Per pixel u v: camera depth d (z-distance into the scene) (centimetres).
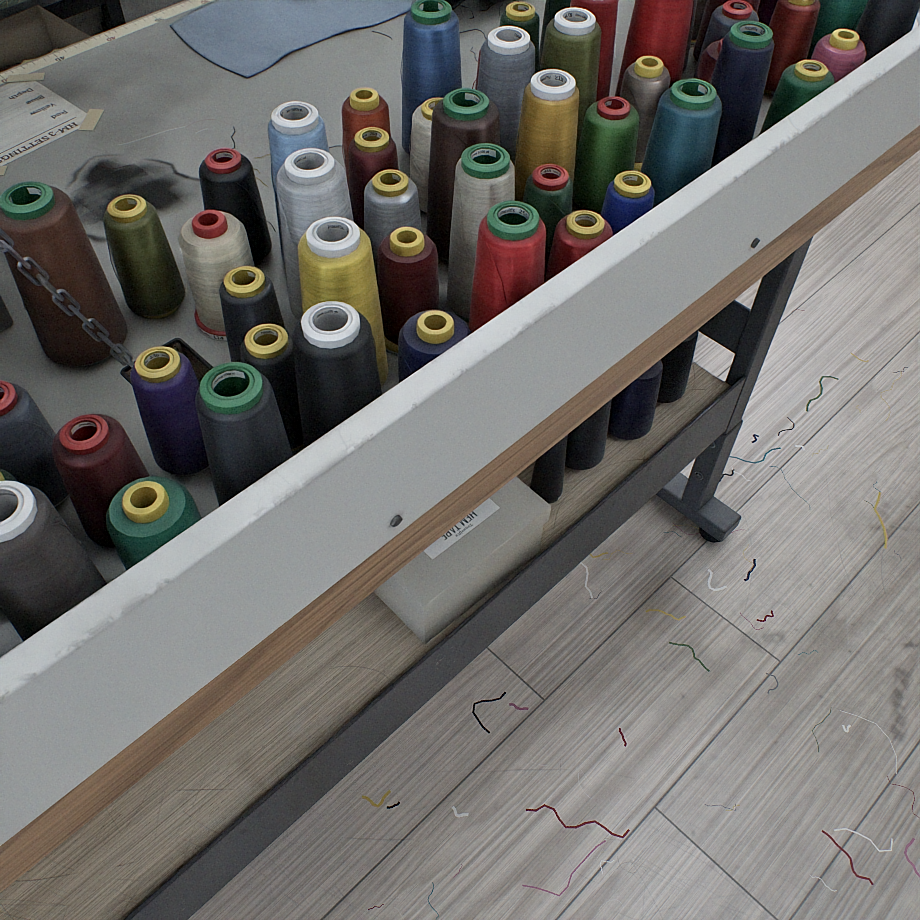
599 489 103.2
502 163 51.0
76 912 75.9
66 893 76.8
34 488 37.8
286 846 107.9
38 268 43.6
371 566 49.5
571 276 48.5
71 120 73.2
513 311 46.8
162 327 58.7
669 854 107.6
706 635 125.3
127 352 51.9
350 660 90.1
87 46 80.4
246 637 44.1
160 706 42.1
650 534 135.4
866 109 63.2
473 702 119.1
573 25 60.7
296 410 49.9
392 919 103.1
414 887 105.2
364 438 41.6
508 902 104.3
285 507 40.0
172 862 78.4
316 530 43.0
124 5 222.9
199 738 85.1
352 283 47.7
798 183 62.1
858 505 138.9
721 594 129.2
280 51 79.5
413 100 65.7
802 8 70.7
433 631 90.5
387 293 54.2
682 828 109.5
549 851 107.7
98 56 79.4
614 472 104.7
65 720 37.4
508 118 62.3
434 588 85.4
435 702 119.0
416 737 116.1
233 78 77.4
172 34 81.9
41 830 41.1
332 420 45.7
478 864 106.8
